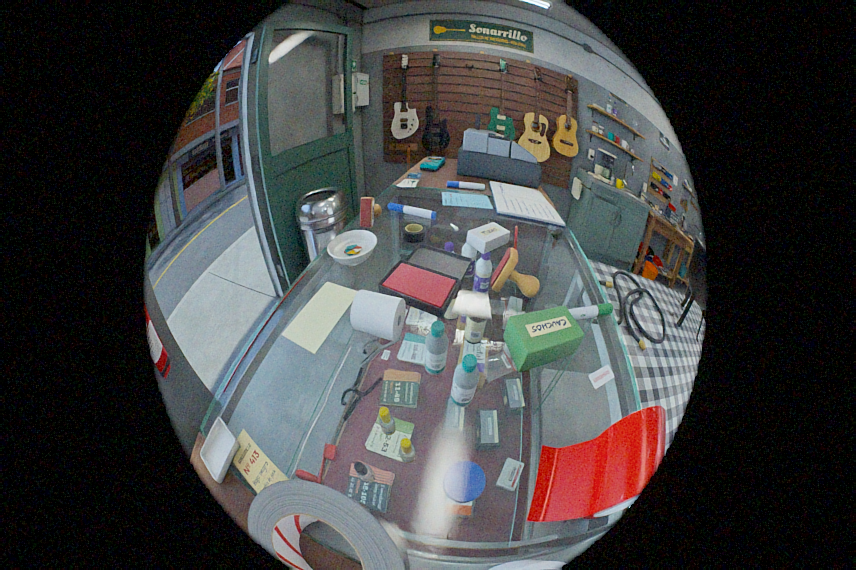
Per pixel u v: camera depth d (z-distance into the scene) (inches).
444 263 16.49
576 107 68.39
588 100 64.60
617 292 22.53
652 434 3.27
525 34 56.51
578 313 12.10
